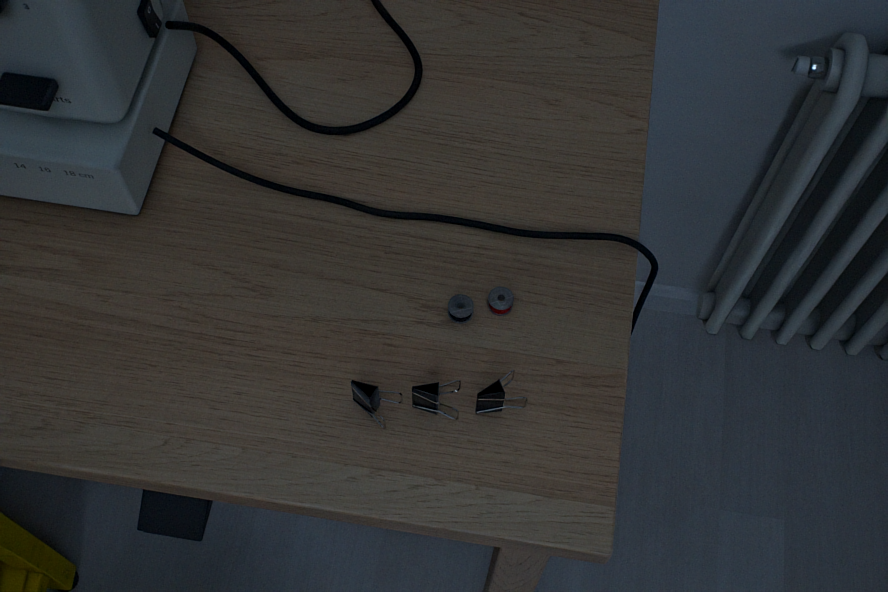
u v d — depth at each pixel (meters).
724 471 1.519
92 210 0.827
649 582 1.441
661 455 1.528
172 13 0.828
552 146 0.867
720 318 1.406
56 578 1.340
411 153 0.860
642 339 1.616
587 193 0.846
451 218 0.825
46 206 0.828
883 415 1.566
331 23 0.924
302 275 0.804
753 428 1.551
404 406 0.756
